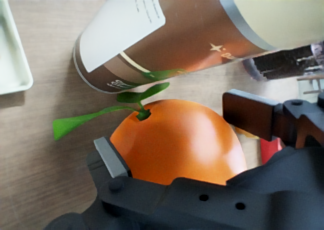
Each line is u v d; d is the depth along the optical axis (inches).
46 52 6.24
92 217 2.72
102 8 4.52
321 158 2.82
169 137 4.47
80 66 6.39
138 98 5.47
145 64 4.04
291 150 3.11
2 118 5.71
